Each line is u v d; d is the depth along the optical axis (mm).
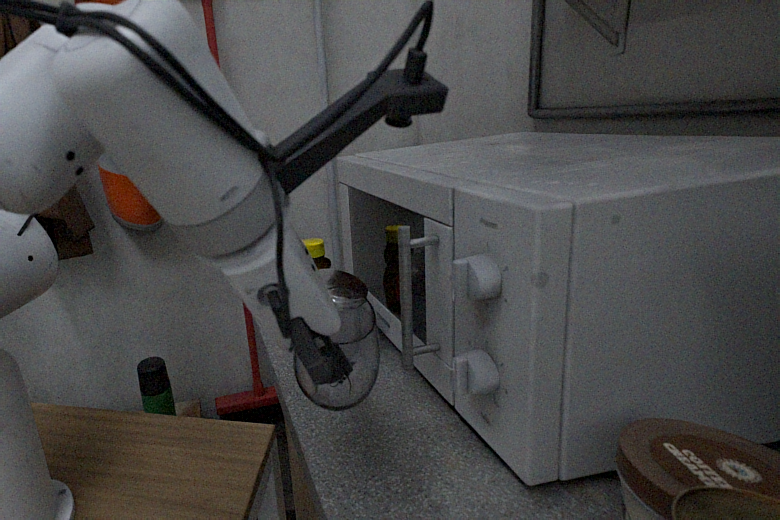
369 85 219
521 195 372
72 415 639
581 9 673
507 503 400
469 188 420
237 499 468
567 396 378
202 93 205
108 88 192
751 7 548
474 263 388
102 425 610
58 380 1326
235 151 235
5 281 405
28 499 425
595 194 342
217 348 1385
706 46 592
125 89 193
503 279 382
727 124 582
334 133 260
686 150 466
